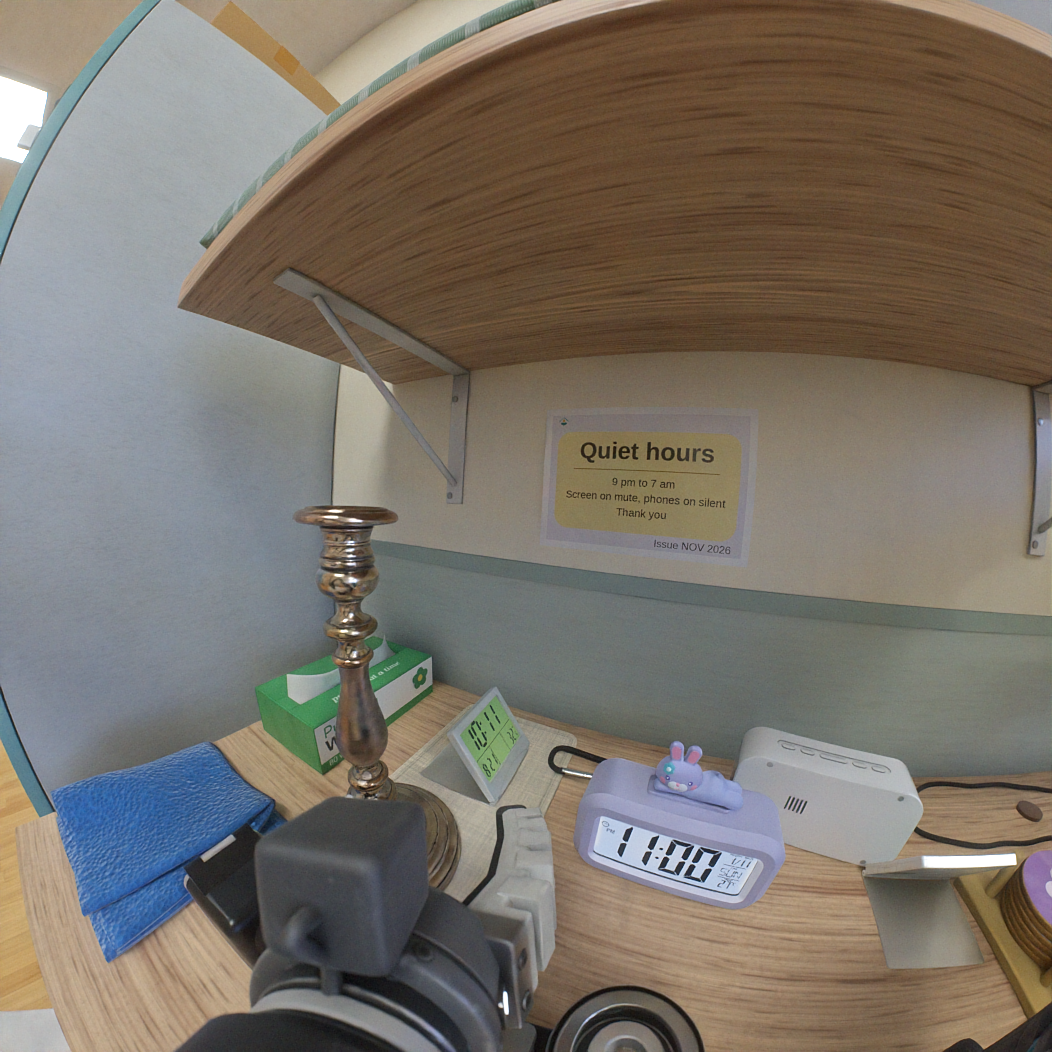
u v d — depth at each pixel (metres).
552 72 0.065
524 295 0.216
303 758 0.249
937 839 0.127
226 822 0.154
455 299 0.222
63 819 0.086
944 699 0.192
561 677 0.354
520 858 0.079
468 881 0.165
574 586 0.339
